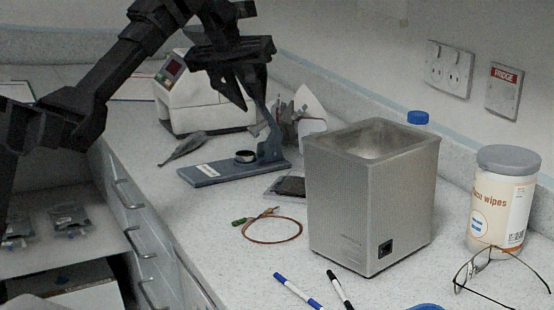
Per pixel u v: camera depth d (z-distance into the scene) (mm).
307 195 846
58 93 699
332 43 1480
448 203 1116
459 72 1101
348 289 828
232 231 945
